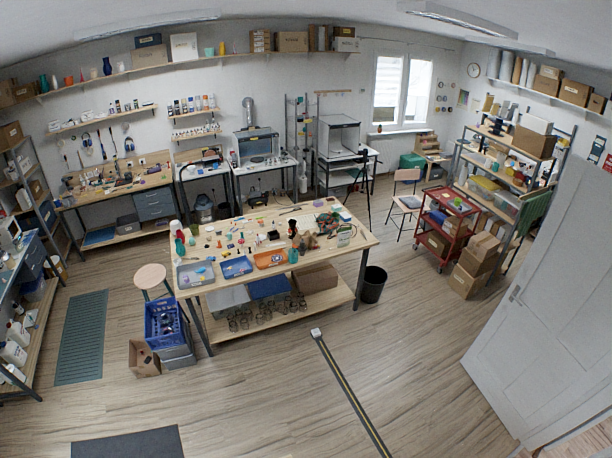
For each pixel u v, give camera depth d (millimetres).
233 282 1985
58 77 2557
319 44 3464
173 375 2238
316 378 2276
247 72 3541
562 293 1304
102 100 2966
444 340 2509
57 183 3203
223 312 2580
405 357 2399
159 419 1887
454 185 3251
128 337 2518
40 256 2503
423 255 3548
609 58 1390
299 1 1874
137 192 3272
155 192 3348
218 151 3951
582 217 1142
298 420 1966
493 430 1710
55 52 2375
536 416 1425
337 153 4284
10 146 2296
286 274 3011
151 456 1621
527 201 2190
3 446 1354
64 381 2000
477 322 2640
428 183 5201
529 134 2198
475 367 2084
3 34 909
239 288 2647
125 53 2789
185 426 1868
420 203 3596
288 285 2684
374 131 4797
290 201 4355
